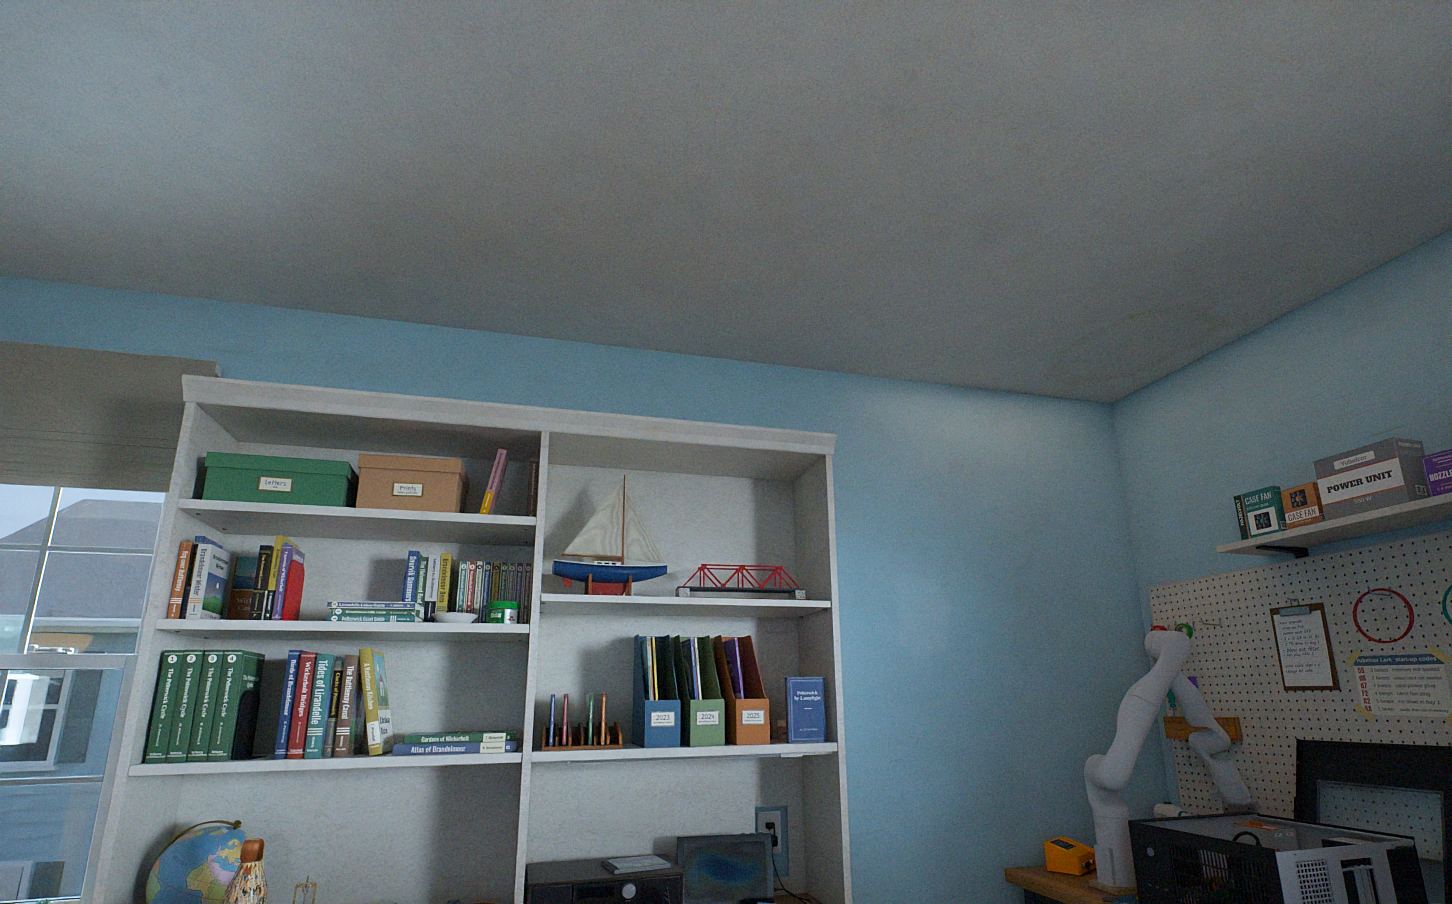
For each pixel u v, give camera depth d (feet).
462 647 6.628
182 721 5.257
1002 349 8.046
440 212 5.678
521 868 5.522
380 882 6.024
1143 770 8.375
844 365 8.375
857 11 4.072
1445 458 5.611
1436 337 6.123
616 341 7.742
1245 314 7.381
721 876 6.413
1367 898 5.194
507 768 6.489
